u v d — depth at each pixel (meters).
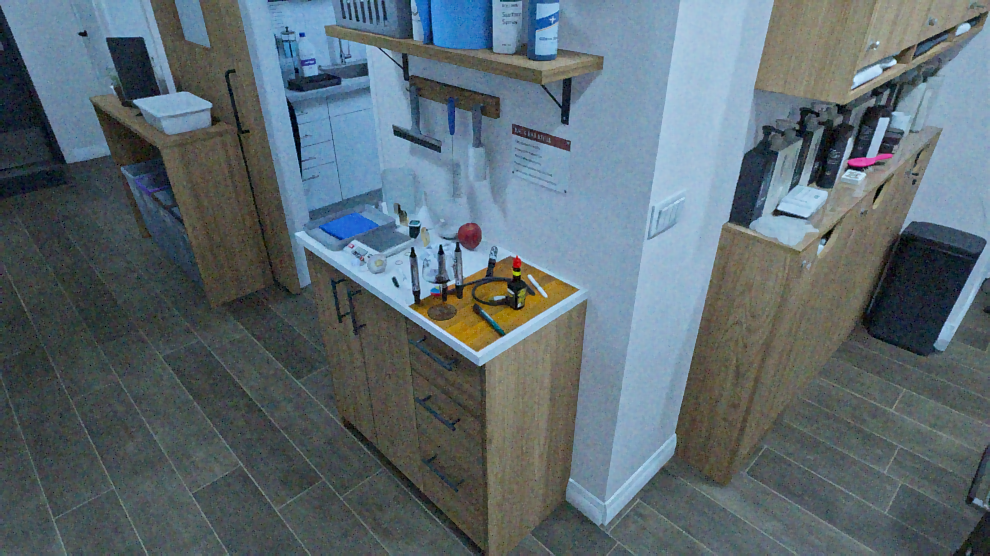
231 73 2.624
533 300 1.562
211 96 2.967
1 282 3.336
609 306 1.575
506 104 1.568
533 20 1.213
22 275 3.402
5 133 4.752
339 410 2.330
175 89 3.555
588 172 1.451
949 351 2.794
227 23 2.496
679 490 2.110
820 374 2.652
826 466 2.203
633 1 1.194
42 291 3.254
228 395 2.536
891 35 1.448
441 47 1.387
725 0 1.245
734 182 1.675
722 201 1.665
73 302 3.159
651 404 1.896
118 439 2.320
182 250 3.222
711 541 1.936
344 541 1.937
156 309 3.101
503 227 1.775
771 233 1.685
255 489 2.115
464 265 1.725
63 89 4.774
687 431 2.156
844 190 1.956
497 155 1.671
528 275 1.656
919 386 2.583
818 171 1.996
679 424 2.172
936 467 2.199
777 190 1.758
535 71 1.181
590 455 1.894
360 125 3.828
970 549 1.444
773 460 2.228
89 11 4.328
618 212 1.431
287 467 2.200
